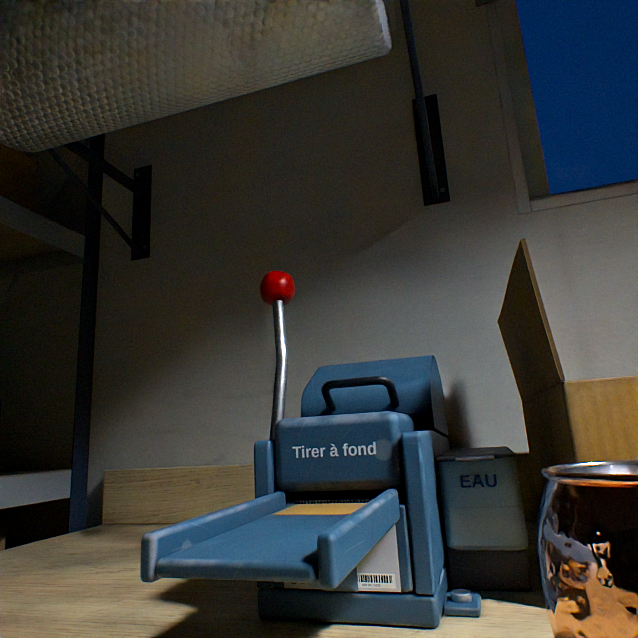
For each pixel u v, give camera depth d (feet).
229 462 2.581
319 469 1.153
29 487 2.456
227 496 2.462
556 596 0.670
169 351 2.836
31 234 2.662
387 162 2.663
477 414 2.259
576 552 0.642
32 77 1.810
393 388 1.413
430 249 2.489
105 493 2.679
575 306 2.228
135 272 3.029
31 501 2.456
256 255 2.792
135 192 3.057
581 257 2.263
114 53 1.715
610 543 0.610
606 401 1.088
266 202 2.844
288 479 1.171
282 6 1.554
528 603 1.118
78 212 3.277
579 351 2.184
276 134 2.921
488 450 1.448
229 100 3.083
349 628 1.034
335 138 2.793
